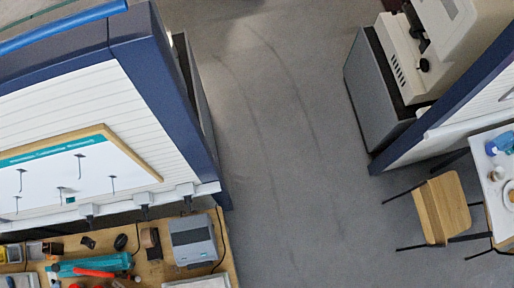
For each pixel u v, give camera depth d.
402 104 2.125
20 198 1.215
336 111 2.870
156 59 0.651
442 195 2.194
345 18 3.126
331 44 3.049
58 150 0.883
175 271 1.725
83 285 1.684
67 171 1.052
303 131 2.832
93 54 0.582
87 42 0.583
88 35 0.587
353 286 2.478
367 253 2.544
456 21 1.348
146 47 0.607
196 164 1.353
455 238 2.402
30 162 0.910
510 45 0.940
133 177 1.269
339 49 3.032
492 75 1.123
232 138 2.836
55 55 0.579
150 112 0.856
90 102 0.735
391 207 2.634
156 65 0.670
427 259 2.498
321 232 2.607
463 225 2.125
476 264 2.450
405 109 2.115
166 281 1.711
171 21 3.175
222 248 1.752
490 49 1.058
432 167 2.707
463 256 2.480
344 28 3.094
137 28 0.585
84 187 1.257
